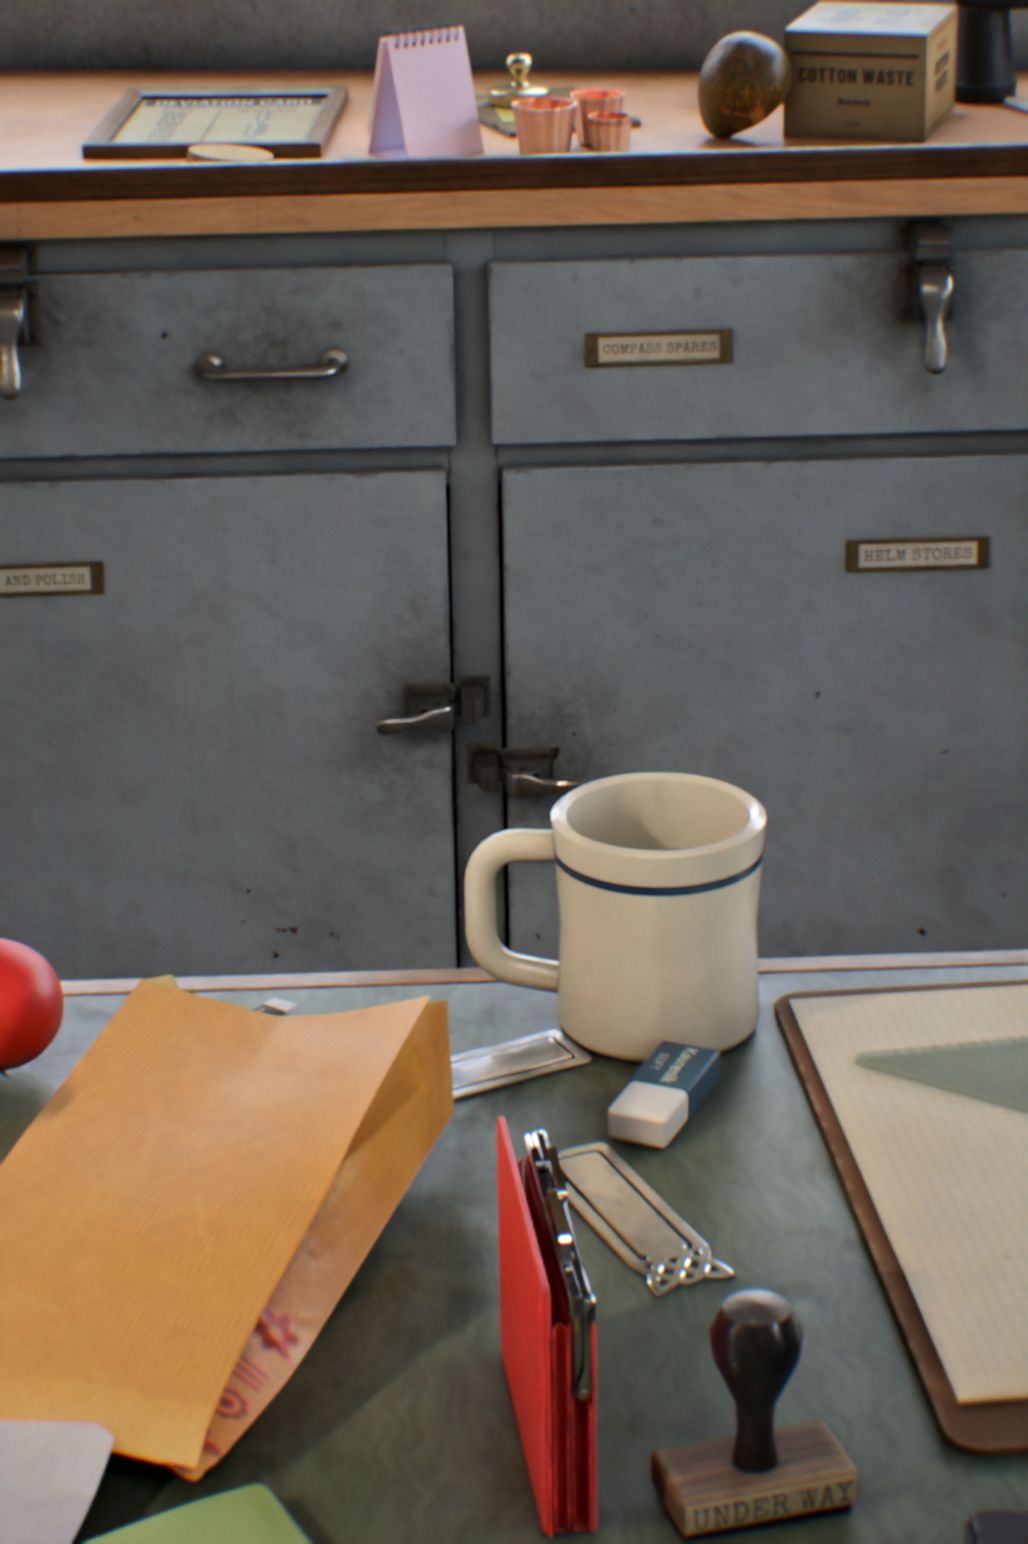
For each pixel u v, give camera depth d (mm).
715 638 2674
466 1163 1165
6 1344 1011
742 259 2562
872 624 2674
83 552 2628
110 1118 1101
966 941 2779
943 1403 1010
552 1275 963
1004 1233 1103
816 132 2703
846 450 2639
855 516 2641
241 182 2526
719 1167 1159
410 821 2722
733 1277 1088
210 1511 953
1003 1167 1145
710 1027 1230
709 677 2685
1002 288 2578
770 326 2582
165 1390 986
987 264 2570
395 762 2702
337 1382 1033
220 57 3067
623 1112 1173
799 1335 943
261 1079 1116
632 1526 958
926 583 2663
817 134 2704
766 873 2750
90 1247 1041
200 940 2753
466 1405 1020
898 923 2771
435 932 2758
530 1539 953
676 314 2576
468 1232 1119
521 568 2646
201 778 2701
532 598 2656
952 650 2685
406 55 2631
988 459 2627
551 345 2581
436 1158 1169
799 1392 1023
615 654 2675
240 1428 1004
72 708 2675
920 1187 1133
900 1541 949
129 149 2678
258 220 2535
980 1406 1008
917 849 2747
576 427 2606
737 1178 1151
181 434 2596
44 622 2648
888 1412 1012
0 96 2961
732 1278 1088
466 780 2729
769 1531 955
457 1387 1029
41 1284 1030
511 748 2700
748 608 2665
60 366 2573
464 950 2784
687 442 2632
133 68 3080
